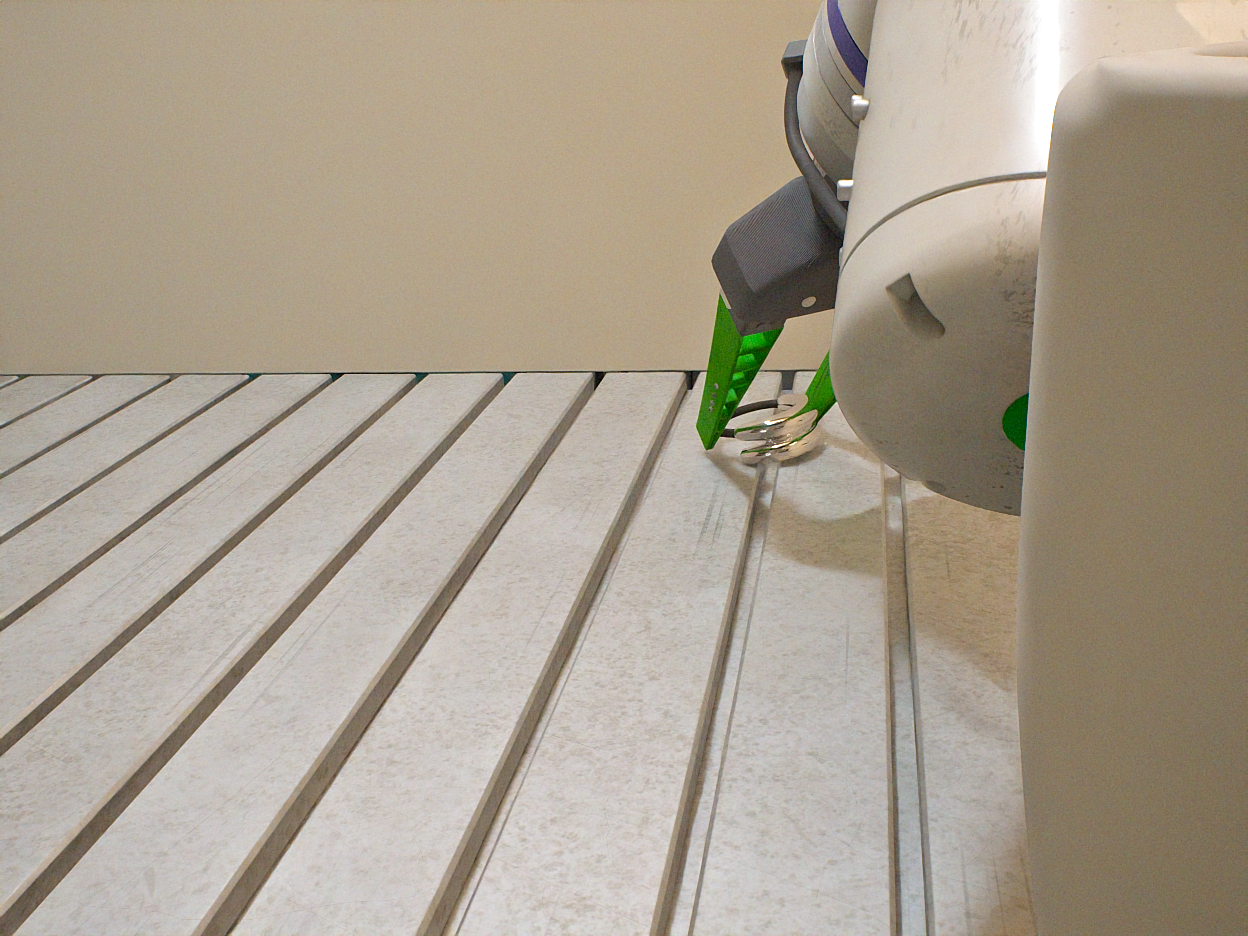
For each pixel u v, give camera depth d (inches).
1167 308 3.95
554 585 18.55
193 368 31.18
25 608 19.39
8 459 25.87
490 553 19.79
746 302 17.56
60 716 15.94
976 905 11.59
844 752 14.03
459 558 19.71
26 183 30.01
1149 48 7.97
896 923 12.07
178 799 14.04
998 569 18.06
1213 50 4.29
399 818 13.44
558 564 19.23
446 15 26.38
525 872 12.46
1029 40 8.36
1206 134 3.67
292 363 30.55
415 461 24.08
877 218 8.77
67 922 12.22
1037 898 5.35
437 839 13.05
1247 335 3.69
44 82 28.85
